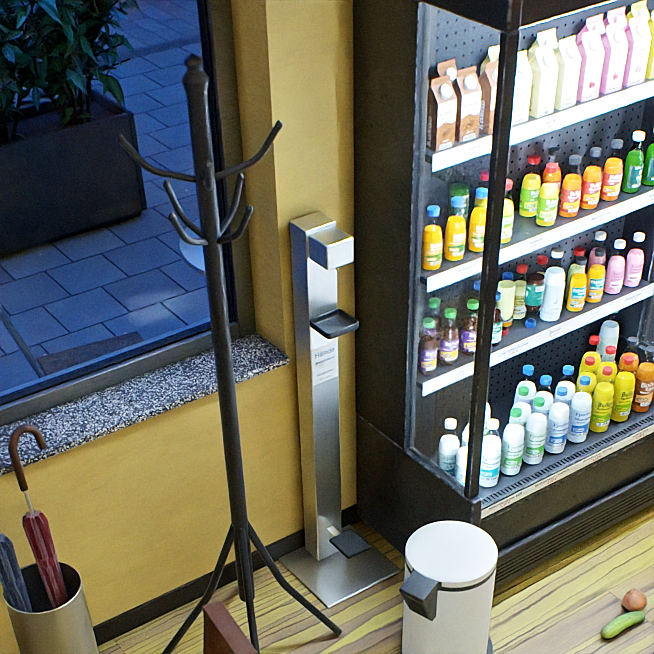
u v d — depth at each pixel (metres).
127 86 7.176
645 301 3.742
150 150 6.410
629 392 3.601
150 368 3.237
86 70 5.303
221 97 2.905
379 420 3.489
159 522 3.364
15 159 5.212
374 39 2.777
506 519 3.398
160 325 4.954
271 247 3.105
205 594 3.281
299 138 2.916
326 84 2.877
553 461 3.535
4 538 2.896
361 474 3.730
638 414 3.710
